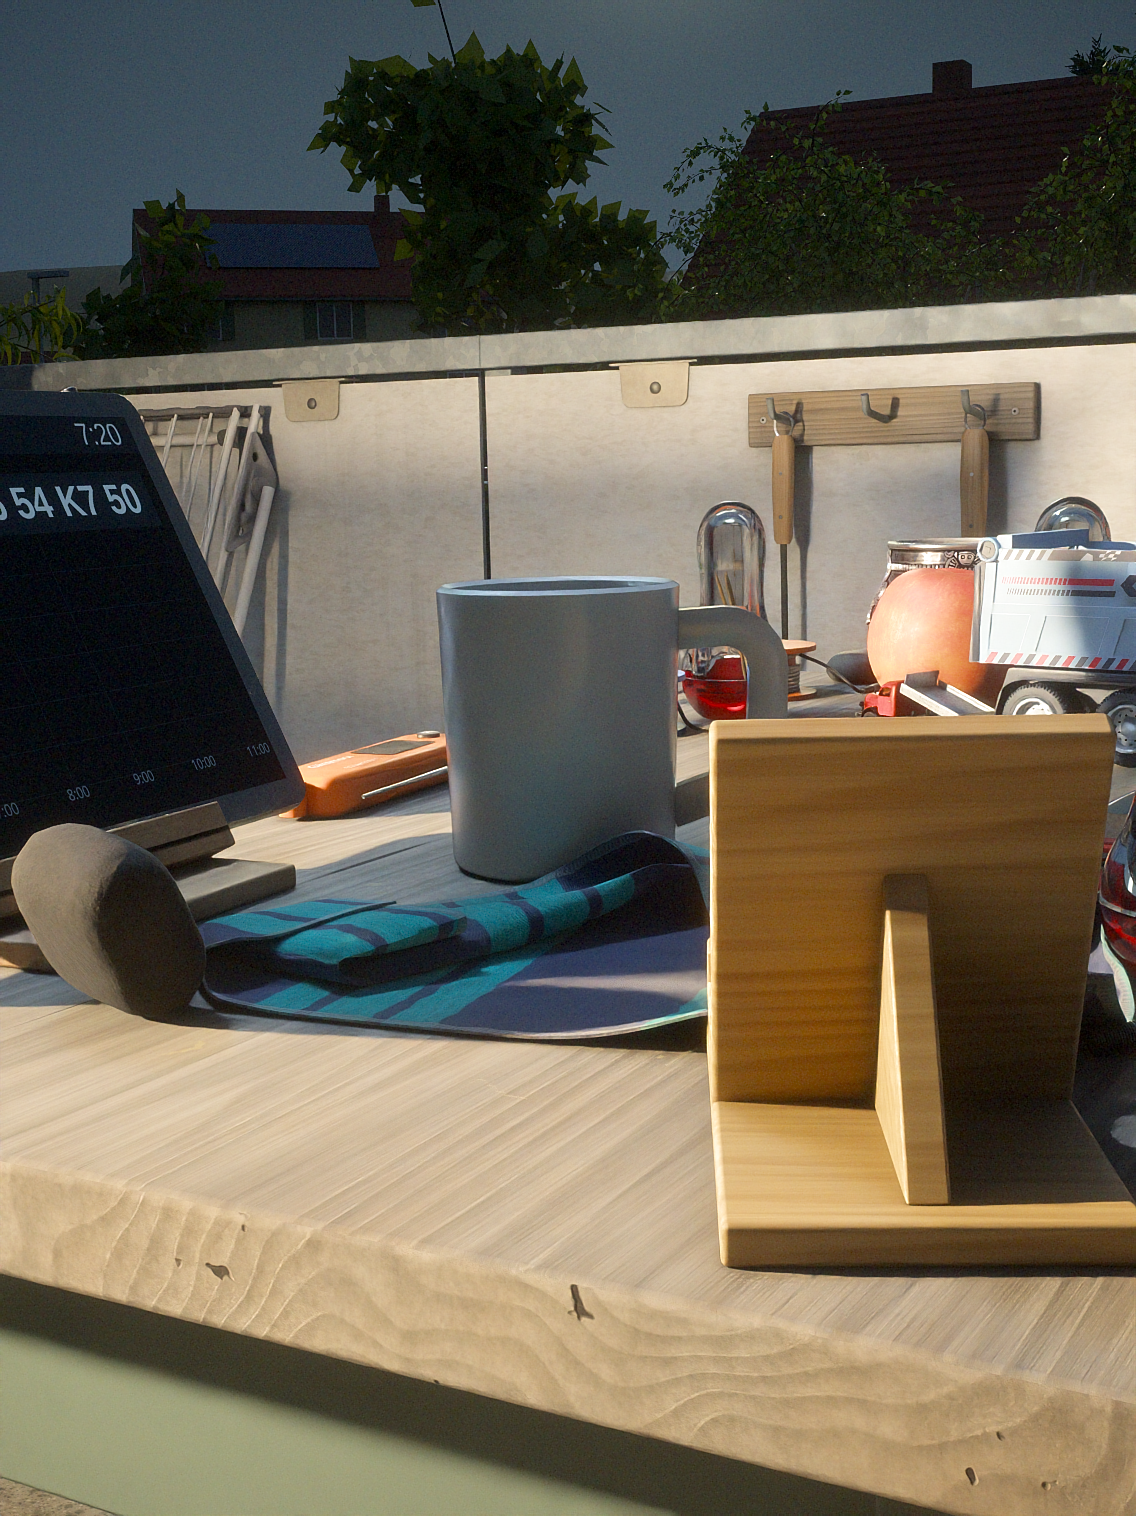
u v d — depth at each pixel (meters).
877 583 2.191
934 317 2.113
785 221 12.149
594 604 0.621
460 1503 0.399
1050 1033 0.383
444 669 0.651
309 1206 0.366
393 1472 0.406
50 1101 0.431
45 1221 0.391
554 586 0.696
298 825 0.760
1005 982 0.376
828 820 0.358
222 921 0.546
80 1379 0.449
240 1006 0.496
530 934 0.544
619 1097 0.424
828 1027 0.384
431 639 2.501
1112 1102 0.413
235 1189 0.375
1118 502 2.046
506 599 0.622
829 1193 0.344
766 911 0.369
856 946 0.373
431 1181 0.377
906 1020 0.352
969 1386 0.296
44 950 0.499
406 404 2.470
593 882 0.619
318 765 0.798
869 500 2.182
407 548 2.500
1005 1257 0.330
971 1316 0.312
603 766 0.631
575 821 0.632
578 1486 0.383
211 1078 0.445
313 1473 0.418
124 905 0.469
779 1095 0.394
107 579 0.673
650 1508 0.375
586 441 2.350
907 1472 0.303
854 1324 0.310
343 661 2.575
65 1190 0.387
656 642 0.637
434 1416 0.399
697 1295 0.323
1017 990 0.377
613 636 0.625
